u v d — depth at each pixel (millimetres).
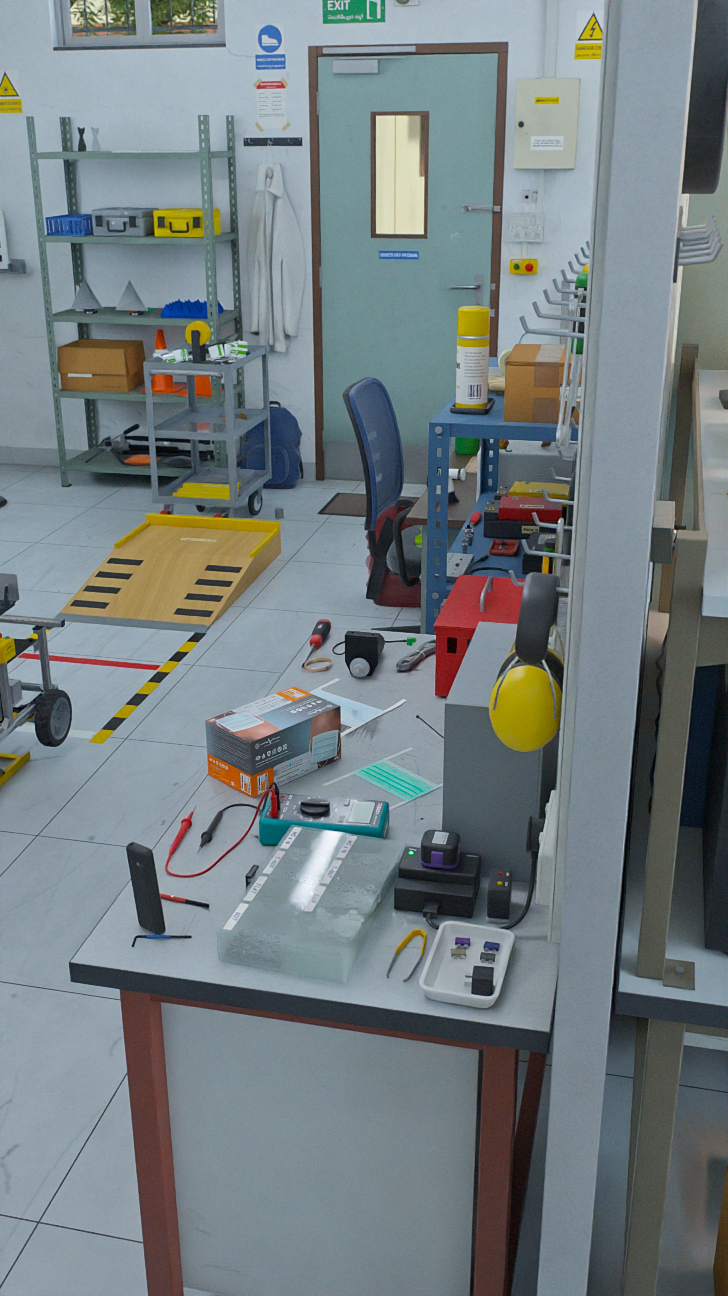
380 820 1835
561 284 6130
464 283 6277
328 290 6445
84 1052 2613
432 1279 1756
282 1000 1543
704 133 1243
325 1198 1746
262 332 6482
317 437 6742
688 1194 2256
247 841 1868
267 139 6234
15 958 2910
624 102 1074
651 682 2218
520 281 6209
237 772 1998
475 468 4015
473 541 2978
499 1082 1551
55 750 3883
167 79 6242
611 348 1151
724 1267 1965
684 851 1702
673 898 1598
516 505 2985
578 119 5875
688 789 1740
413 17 5883
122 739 3950
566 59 5801
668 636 1292
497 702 1371
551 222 6076
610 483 1197
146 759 3824
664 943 1425
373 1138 1686
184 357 5717
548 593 1339
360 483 6772
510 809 1725
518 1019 1492
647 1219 1576
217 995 1564
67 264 6711
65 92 6380
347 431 6697
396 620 4888
